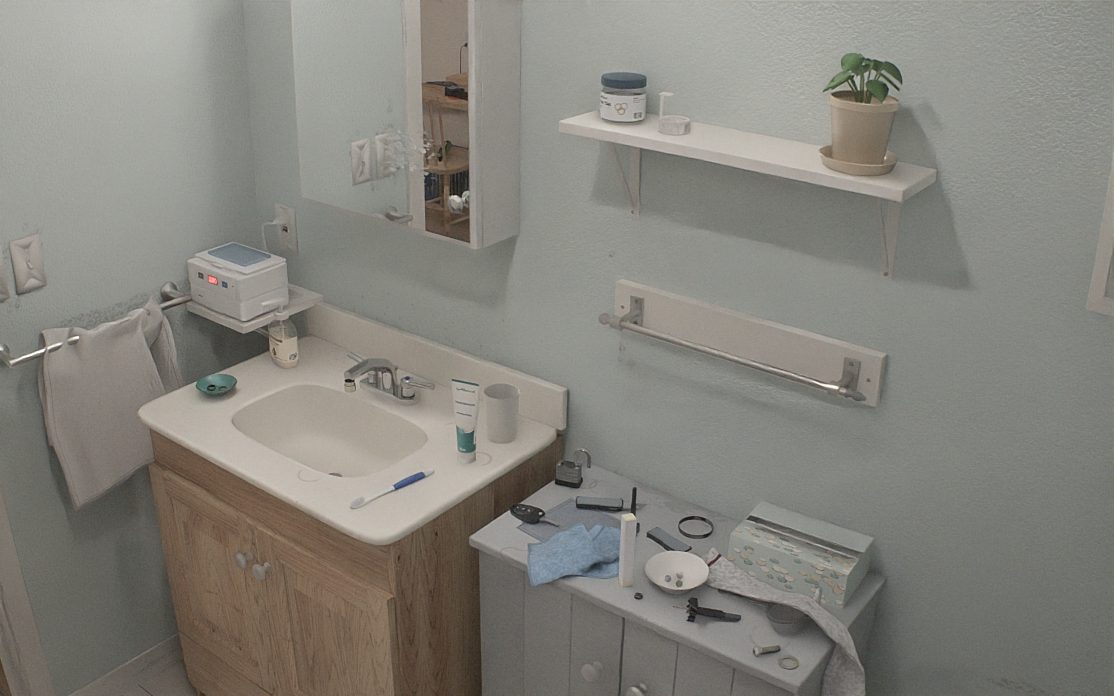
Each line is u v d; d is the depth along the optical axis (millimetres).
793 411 1918
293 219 2597
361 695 2113
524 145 2103
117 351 2361
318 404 2433
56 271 2277
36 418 2322
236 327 2468
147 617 2712
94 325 2389
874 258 1733
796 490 1965
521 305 2238
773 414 1946
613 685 1908
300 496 2002
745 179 1834
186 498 2291
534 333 2240
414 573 1984
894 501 1845
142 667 2724
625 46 1895
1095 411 1576
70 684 2556
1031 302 1591
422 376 2447
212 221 2582
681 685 1804
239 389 2388
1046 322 1585
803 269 1819
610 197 2018
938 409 1742
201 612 2428
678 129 1762
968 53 1534
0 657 2504
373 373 2379
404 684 2046
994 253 1605
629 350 2103
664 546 1964
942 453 1761
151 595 2707
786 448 1951
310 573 2075
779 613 1797
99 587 2567
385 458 2350
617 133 1781
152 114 2370
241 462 2107
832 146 1608
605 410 2188
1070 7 1420
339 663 2121
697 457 2082
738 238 1878
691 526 2035
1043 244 1553
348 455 2397
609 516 2063
